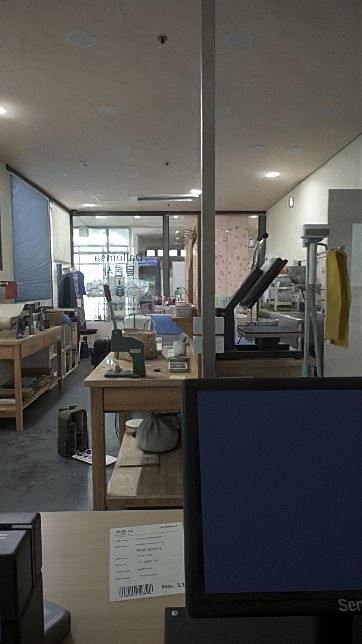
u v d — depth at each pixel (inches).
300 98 129.13
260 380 15.19
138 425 119.58
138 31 94.77
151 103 131.95
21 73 112.98
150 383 82.80
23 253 213.69
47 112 138.20
